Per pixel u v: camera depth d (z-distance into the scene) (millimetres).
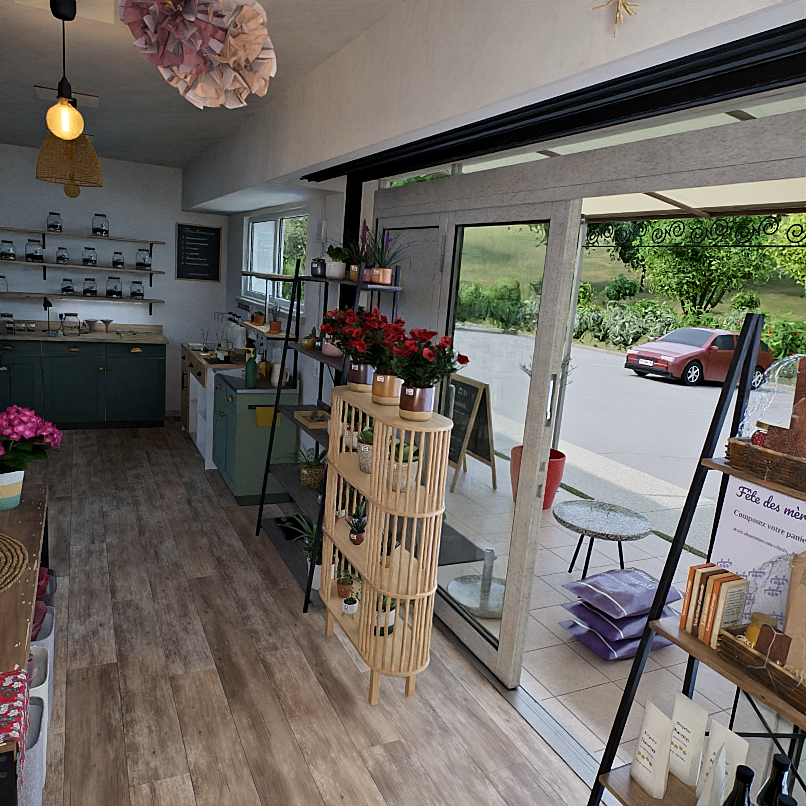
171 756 2352
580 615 3247
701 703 2922
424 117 2050
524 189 2715
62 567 3665
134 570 3700
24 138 5692
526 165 2701
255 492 4800
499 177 2874
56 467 5301
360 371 2942
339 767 2368
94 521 4317
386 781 2321
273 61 1769
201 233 7016
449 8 1904
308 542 3550
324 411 4031
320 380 4271
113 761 2307
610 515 3900
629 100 1954
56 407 6277
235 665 2912
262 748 2428
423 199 3508
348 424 3378
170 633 3115
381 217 4002
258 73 1677
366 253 3319
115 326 6835
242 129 4297
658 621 1567
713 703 2931
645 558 4475
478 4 1767
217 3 1623
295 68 2999
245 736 2482
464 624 3213
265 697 2714
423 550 2745
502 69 1672
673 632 1521
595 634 3237
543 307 2633
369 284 3097
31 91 3899
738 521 1548
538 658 3166
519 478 2793
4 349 5987
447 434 2468
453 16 1885
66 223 6461
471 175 3078
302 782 2285
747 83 1610
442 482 2503
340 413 2910
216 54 1615
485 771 2408
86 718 2506
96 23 2623
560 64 1472
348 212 3980
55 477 5071
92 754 2331
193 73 1644
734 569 1551
